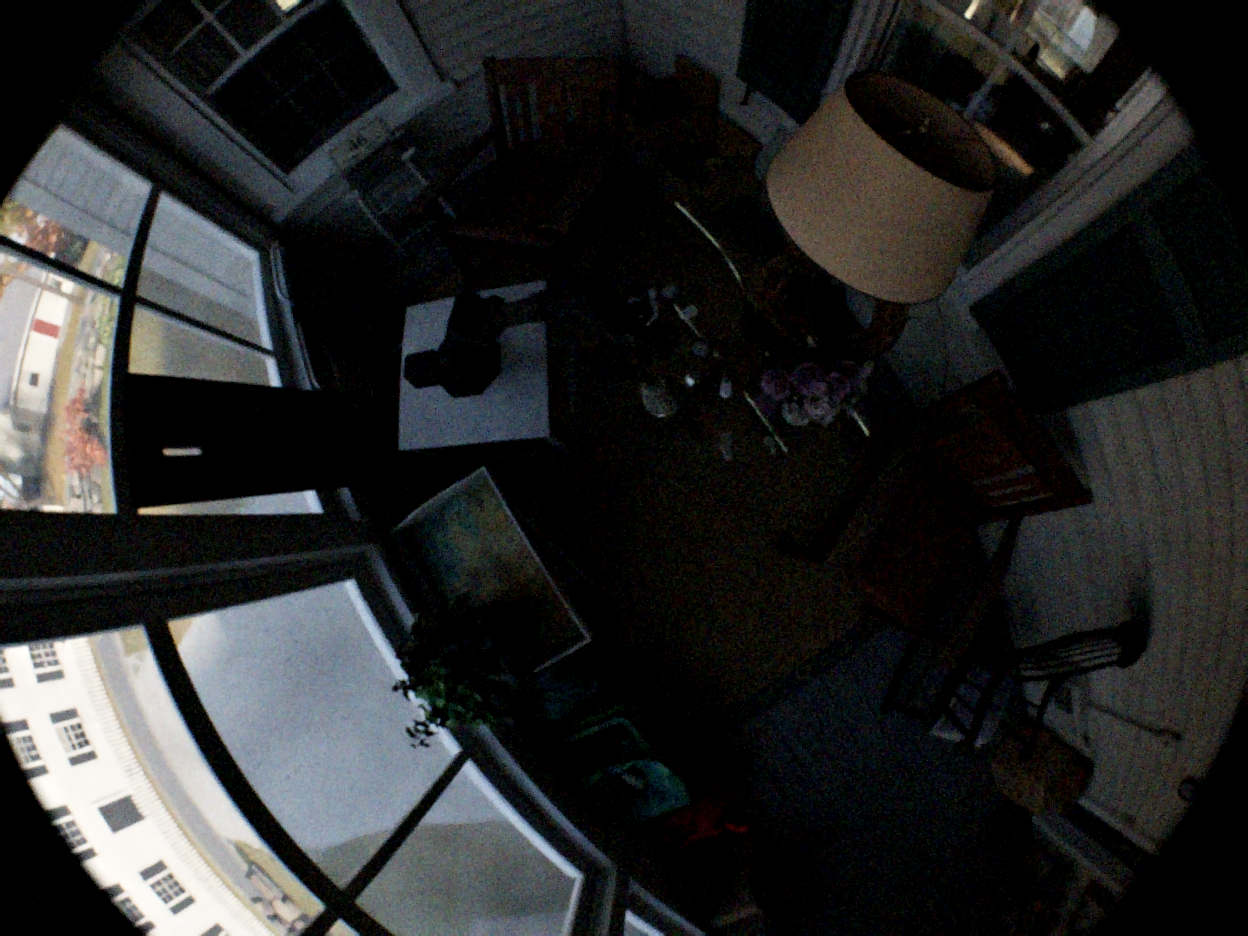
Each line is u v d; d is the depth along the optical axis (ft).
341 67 2.931
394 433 4.734
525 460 5.842
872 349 2.705
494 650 3.177
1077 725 2.922
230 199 3.475
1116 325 1.501
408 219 6.474
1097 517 2.508
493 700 3.073
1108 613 2.409
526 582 4.211
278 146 3.422
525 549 4.237
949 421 4.753
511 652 3.181
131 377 1.631
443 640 3.101
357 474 3.815
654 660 5.462
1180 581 1.122
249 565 2.290
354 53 2.838
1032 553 3.910
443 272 6.241
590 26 4.208
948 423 4.839
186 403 2.162
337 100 3.426
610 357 2.085
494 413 3.646
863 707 5.102
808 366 2.536
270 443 2.931
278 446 3.008
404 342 3.801
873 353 2.678
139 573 1.231
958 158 1.237
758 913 3.205
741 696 5.301
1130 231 0.882
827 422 2.960
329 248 5.885
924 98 1.070
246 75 1.947
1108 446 2.115
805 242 1.686
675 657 5.441
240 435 2.635
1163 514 1.431
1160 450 1.381
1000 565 3.168
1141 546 1.801
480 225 4.545
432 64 3.745
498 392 3.659
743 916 3.245
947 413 3.117
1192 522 0.976
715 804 4.284
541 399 3.617
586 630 4.013
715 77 4.190
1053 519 3.312
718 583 5.479
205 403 2.364
